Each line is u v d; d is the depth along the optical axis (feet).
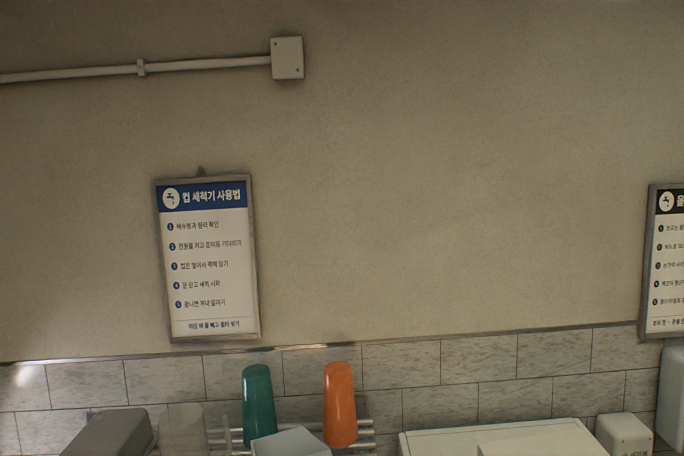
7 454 3.380
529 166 3.174
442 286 3.292
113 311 3.234
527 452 2.643
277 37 2.887
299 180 3.132
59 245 3.143
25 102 2.979
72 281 3.188
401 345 3.348
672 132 3.170
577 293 3.339
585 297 3.347
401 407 3.429
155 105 3.016
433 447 3.164
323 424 3.081
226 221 3.120
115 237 3.149
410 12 2.980
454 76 3.057
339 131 3.089
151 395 3.342
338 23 2.975
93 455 2.658
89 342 3.265
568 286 3.328
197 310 3.221
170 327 3.219
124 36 2.938
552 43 3.043
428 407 3.437
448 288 3.296
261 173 3.115
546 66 3.067
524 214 3.228
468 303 3.320
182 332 3.245
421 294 3.296
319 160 3.115
